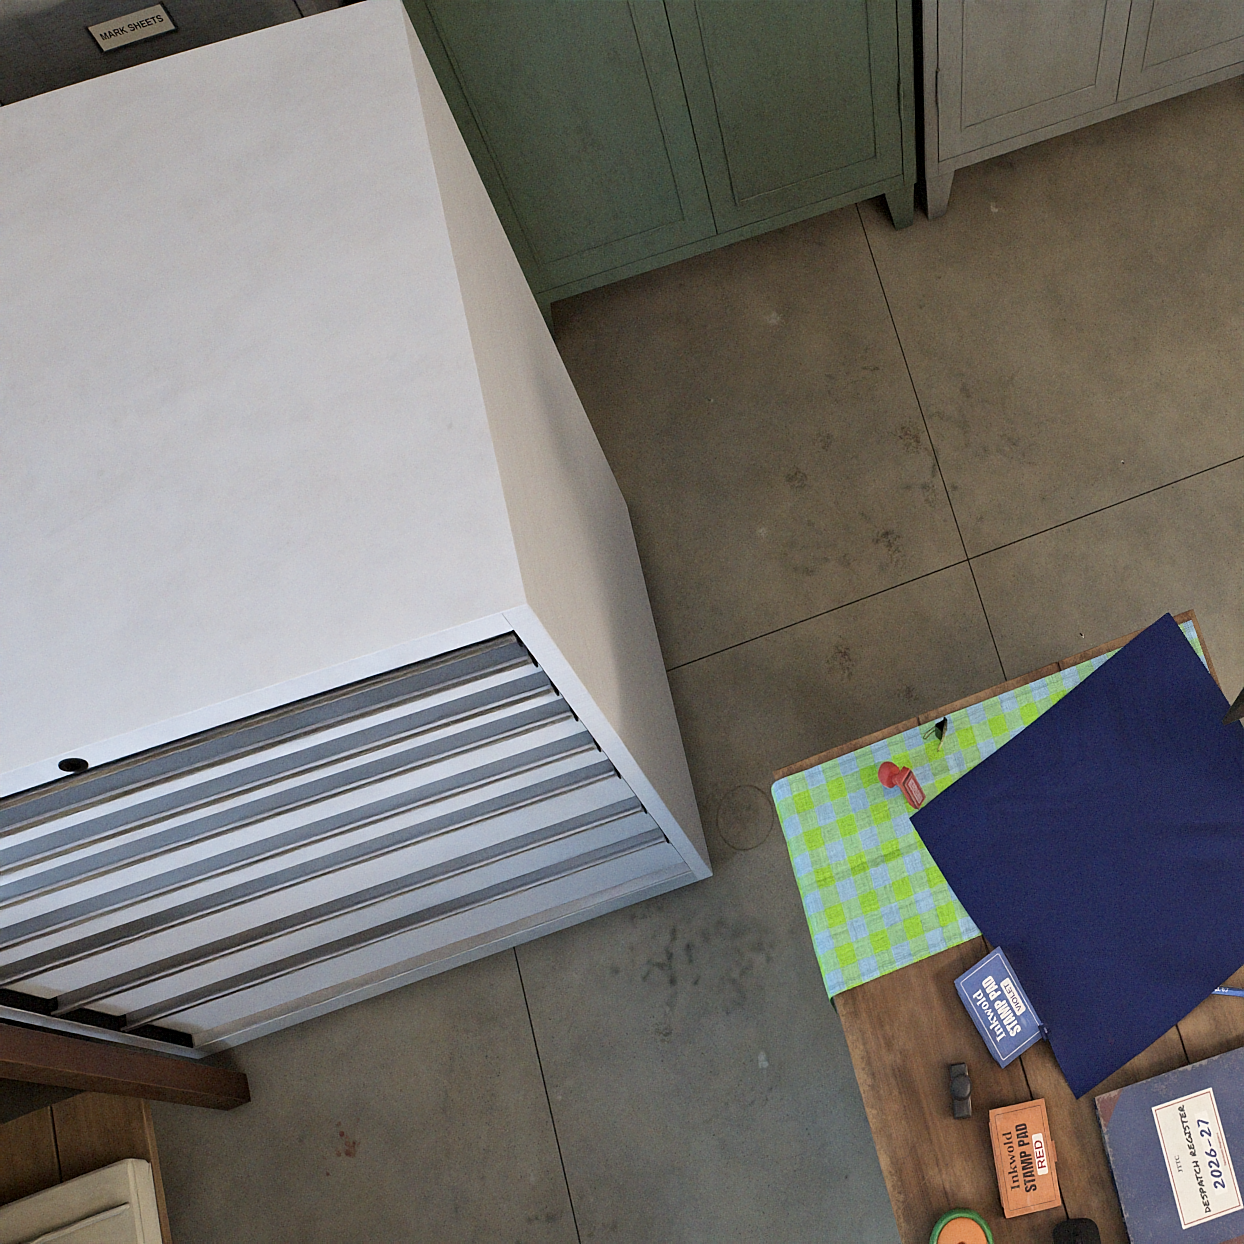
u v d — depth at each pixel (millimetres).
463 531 1230
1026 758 1459
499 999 2130
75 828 1345
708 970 2157
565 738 1574
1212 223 2524
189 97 1320
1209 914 1431
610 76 1937
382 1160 2066
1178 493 2393
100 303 1264
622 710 1642
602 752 1628
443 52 1800
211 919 1660
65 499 1218
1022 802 1447
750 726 2254
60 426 1234
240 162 1306
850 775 1447
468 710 1393
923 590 2326
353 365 1262
